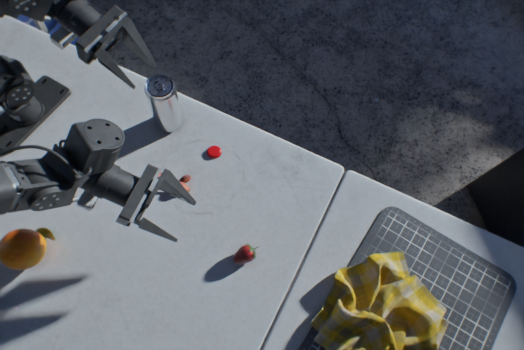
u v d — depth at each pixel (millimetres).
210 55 1901
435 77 1951
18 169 591
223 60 1896
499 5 2153
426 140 1821
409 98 1896
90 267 805
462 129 1856
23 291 780
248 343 776
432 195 1726
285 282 822
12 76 762
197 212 862
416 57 1986
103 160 625
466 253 869
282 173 908
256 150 924
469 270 856
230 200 877
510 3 2164
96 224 837
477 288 844
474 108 1903
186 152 910
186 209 862
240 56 1912
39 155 882
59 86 935
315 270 836
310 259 843
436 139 1827
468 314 823
